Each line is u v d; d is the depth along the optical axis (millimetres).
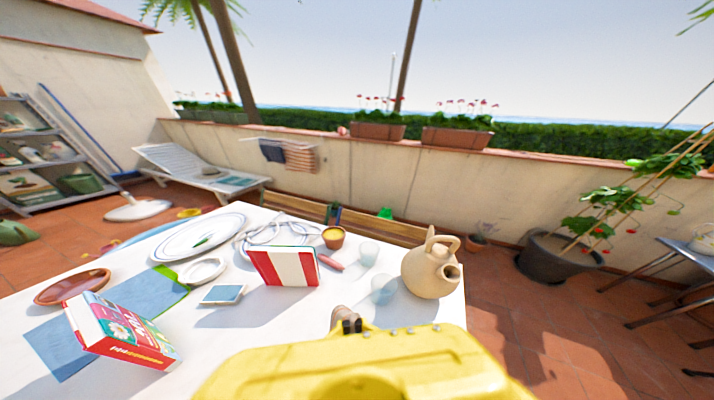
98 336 264
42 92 1823
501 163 1320
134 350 296
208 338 415
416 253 482
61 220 1793
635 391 840
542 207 1391
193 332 425
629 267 1412
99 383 343
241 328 437
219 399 97
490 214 1582
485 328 1059
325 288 542
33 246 1474
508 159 1289
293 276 500
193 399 95
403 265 504
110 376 352
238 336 422
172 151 2532
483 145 1314
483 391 96
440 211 1755
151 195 2333
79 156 2049
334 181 2045
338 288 544
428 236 519
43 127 1880
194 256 632
